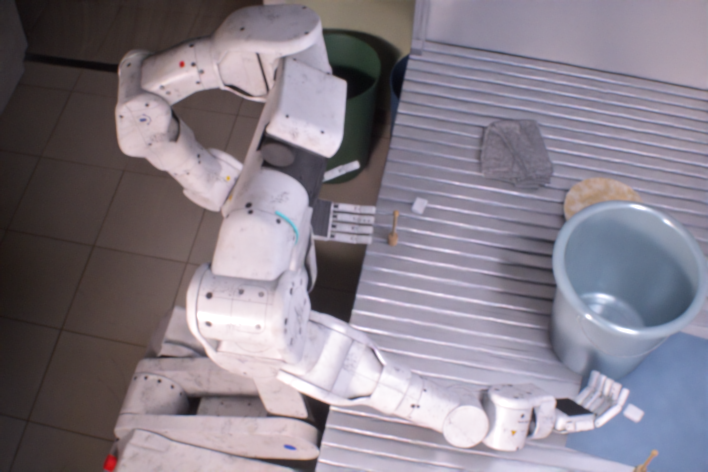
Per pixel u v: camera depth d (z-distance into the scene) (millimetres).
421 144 2150
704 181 2100
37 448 2537
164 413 2230
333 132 1252
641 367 1827
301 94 1254
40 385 2651
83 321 2773
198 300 1258
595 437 1743
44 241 2934
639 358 1720
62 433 2566
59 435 2562
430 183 2087
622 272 1857
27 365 2685
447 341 1864
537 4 2174
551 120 2197
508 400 1566
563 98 2238
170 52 1530
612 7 2129
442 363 1850
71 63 3377
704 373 1818
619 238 1789
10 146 3156
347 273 2879
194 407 2390
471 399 1592
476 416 1566
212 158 1763
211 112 3244
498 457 1731
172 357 2471
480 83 2261
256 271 1259
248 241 1265
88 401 2625
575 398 1728
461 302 1916
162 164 1686
